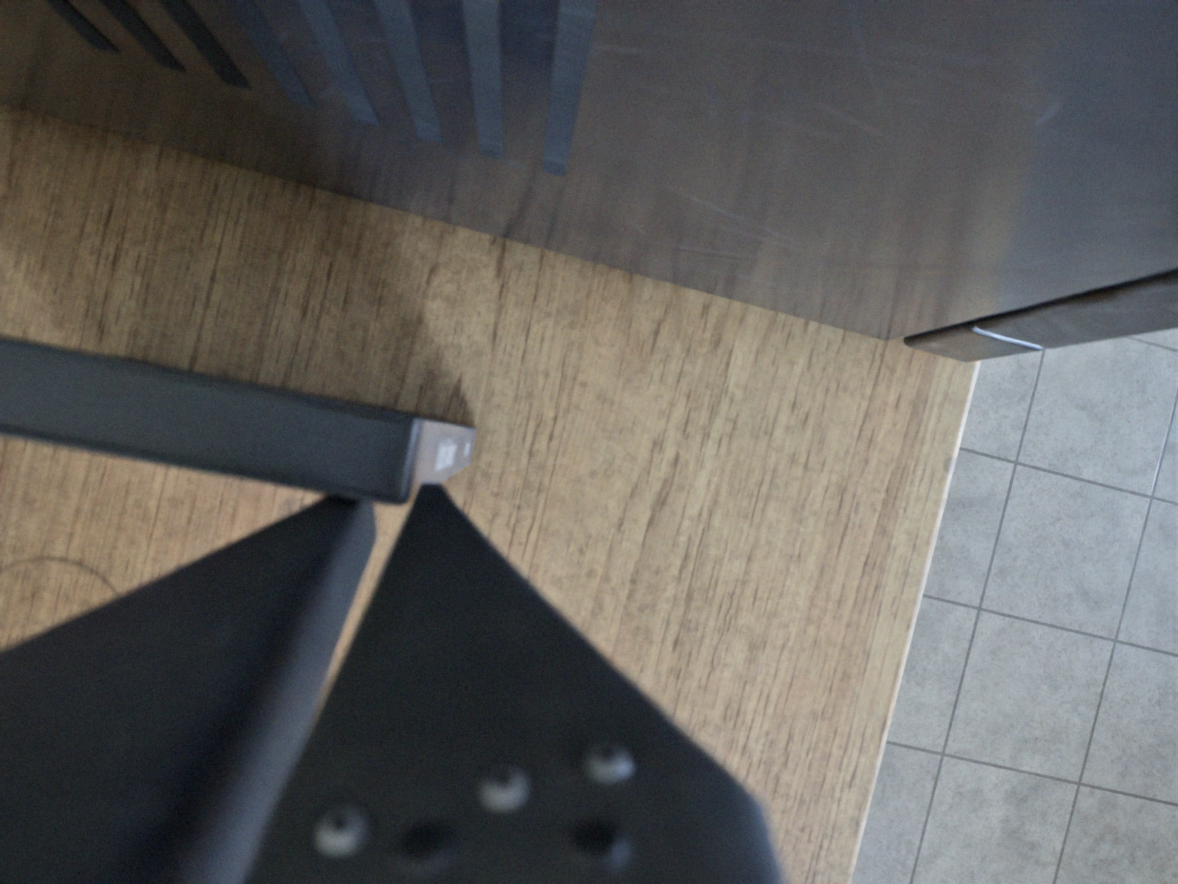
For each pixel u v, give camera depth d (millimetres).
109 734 69
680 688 319
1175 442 1250
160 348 297
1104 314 213
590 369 312
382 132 208
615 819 61
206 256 297
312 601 100
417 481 132
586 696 75
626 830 60
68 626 86
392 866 57
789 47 124
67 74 224
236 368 300
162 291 296
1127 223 156
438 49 154
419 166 230
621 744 68
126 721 71
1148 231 157
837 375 321
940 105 130
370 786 63
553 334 310
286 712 90
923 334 291
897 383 323
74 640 83
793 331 319
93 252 294
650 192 204
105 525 297
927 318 259
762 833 61
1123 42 104
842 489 323
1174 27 99
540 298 309
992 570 1229
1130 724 1259
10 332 292
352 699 74
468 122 187
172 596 93
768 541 321
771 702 323
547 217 250
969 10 105
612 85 151
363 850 58
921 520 326
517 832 59
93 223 293
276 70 183
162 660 80
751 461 319
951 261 201
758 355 318
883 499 324
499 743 68
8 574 295
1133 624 1254
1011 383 1222
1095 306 208
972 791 1238
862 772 327
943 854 1238
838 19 114
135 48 192
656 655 318
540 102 166
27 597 296
